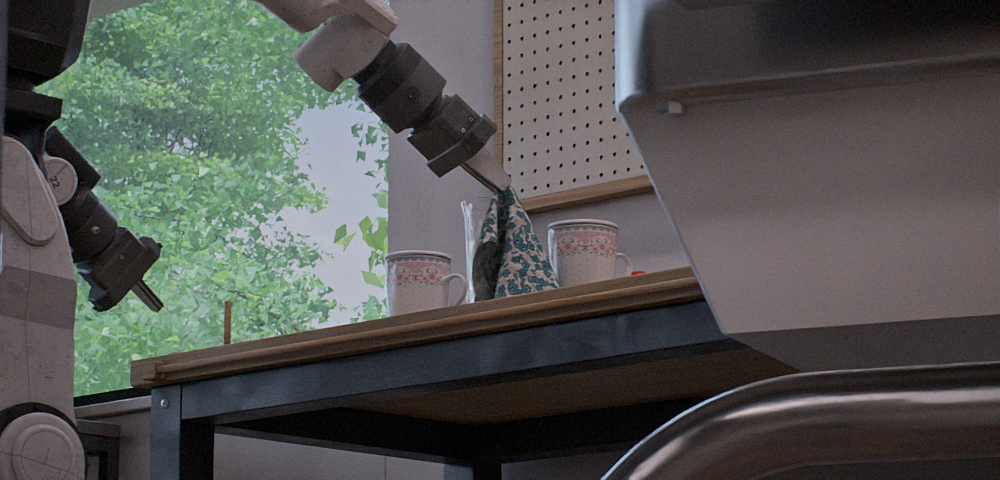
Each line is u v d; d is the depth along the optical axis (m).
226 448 4.761
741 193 1.827
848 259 1.792
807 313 1.796
